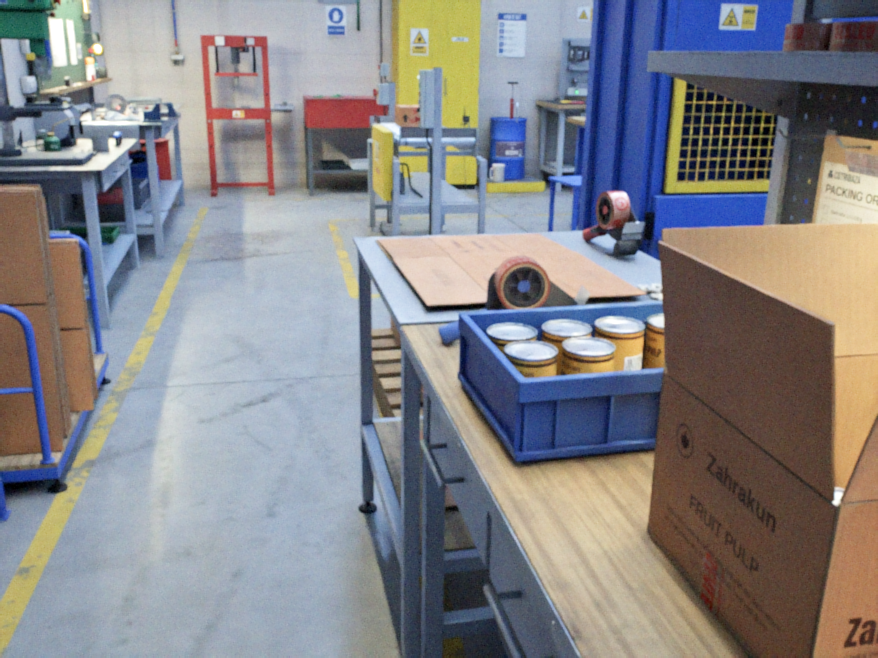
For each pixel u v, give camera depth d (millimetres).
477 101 8482
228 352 4007
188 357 3935
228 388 3586
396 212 5415
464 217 7312
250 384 3632
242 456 2994
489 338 1285
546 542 934
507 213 7524
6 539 2472
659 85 3049
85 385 3022
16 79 4967
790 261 916
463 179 8697
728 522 786
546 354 1209
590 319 1380
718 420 792
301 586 2278
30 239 2580
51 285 2732
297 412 3361
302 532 2531
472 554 1905
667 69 1461
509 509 1000
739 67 1246
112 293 4925
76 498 2699
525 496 1030
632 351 1314
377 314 4613
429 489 1714
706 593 832
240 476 2854
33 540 2468
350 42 8445
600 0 3466
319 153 8714
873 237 936
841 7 1489
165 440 3106
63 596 2221
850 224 929
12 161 4071
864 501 634
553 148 9211
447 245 2286
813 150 1577
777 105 1608
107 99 6051
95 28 7647
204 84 7947
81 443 3072
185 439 3116
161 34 8071
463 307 1781
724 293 729
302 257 5837
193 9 8062
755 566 745
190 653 2020
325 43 8399
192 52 8175
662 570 887
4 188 2598
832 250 926
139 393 3520
